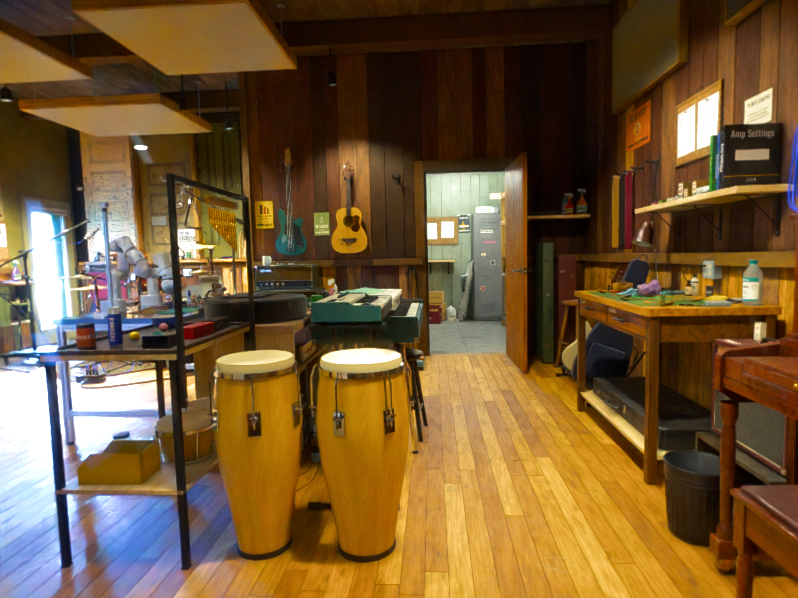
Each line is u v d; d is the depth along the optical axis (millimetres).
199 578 1773
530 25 4495
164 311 3304
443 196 8743
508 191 5194
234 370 1776
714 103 2852
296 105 5470
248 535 1858
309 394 3595
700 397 3087
